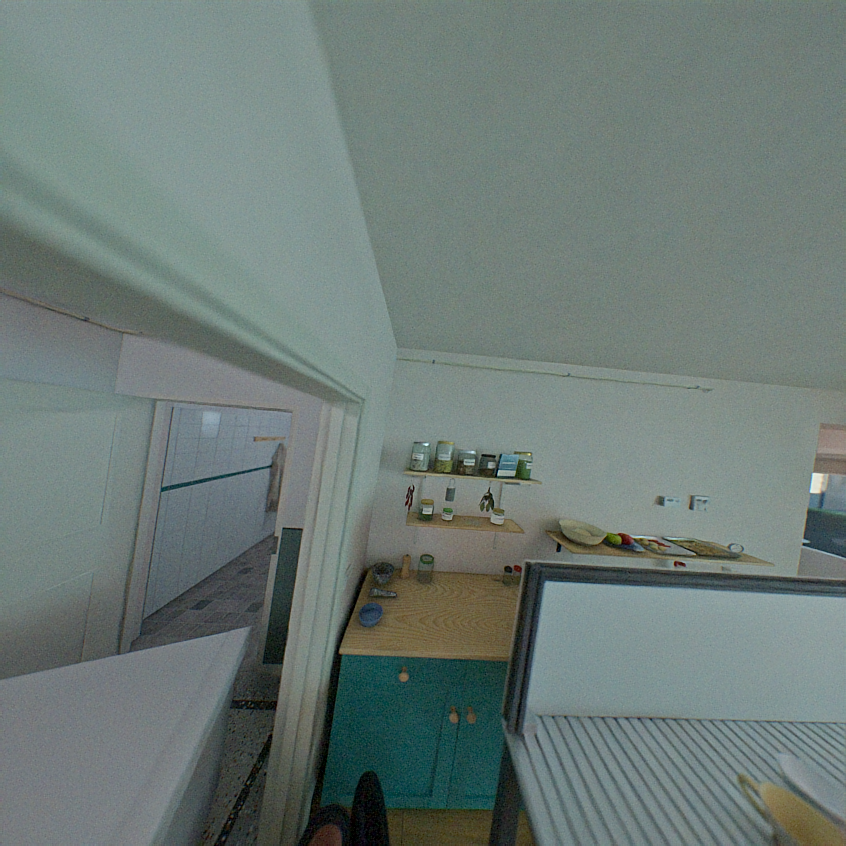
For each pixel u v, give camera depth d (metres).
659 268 0.556
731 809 0.463
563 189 0.403
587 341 0.966
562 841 0.408
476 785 0.787
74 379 1.018
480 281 0.655
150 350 1.160
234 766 0.866
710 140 0.325
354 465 0.692
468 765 0.777
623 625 0.604
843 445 1.924
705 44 0.250
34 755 0.466
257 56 0.196
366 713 0.769
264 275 0.240
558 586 0.595
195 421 1.591
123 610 1.210
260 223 0.225
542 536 1.254
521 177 0.390
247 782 0.831
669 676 0.612
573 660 0.599
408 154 0.371
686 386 1.234
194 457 1.623
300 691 0.663
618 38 0.251
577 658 0.599
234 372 1.178
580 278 0.611
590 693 0.602
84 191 0.109
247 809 0.773
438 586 1.092
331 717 0.944
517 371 1.239
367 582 1.078
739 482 1.298
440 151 0.364
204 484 1.733
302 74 0.251
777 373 1.136
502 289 0.681
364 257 0.527
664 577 0.567
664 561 1.285
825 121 0.299
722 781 0.502
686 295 0.642
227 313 0.199
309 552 0.671
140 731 0.514
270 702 1.073
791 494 1.312
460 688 0.774
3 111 0.087
